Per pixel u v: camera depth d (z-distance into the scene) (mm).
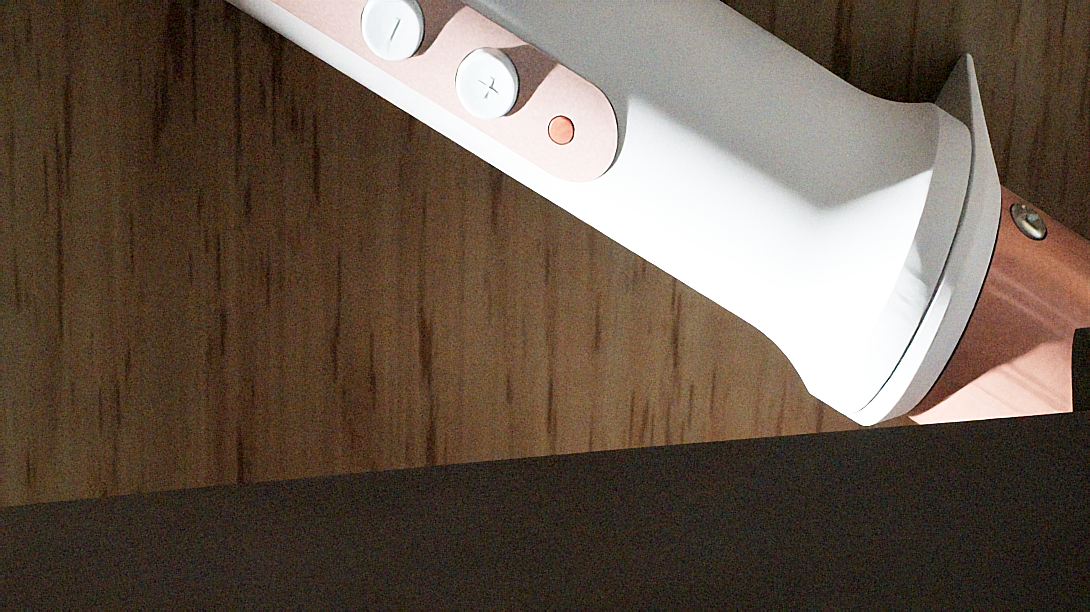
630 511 93
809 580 86
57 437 428
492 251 411
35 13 398
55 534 96
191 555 93
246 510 97
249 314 418
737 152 365
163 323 419
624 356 418
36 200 411
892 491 93
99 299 418
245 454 428
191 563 92
